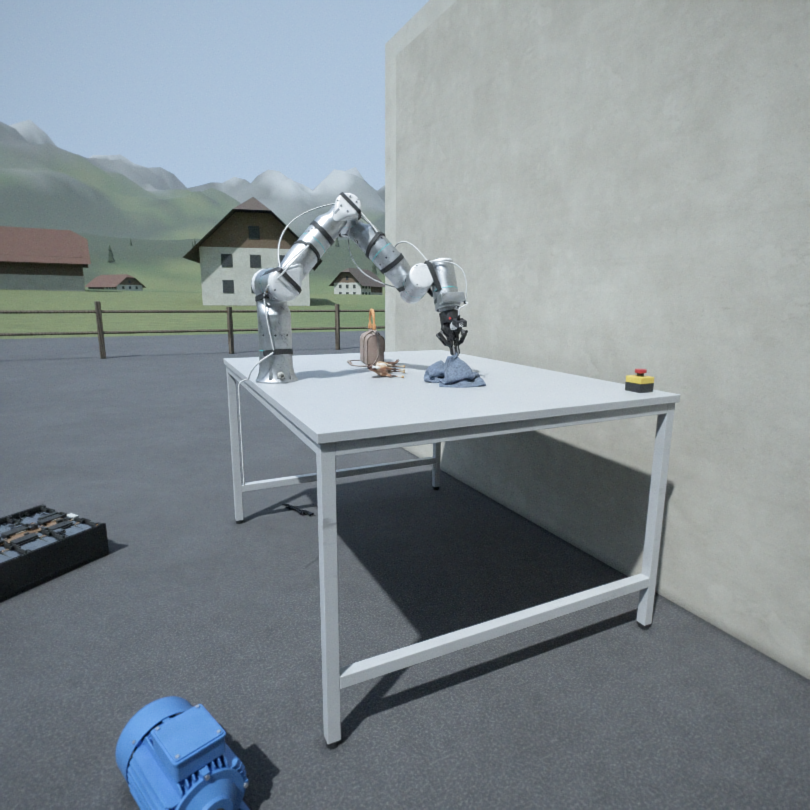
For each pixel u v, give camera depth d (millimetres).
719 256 1910
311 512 3040
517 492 3075
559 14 2493
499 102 2934
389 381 2067
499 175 2986
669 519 2184
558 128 2557
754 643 1912
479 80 3078
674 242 2063
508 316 3017
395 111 4034
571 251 2547
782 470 1780
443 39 3375
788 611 1799
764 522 1846
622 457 2375
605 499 2484
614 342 2362
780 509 1795
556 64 2535
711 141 1902
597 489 2523
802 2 1619
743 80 1789
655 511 1920
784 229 1715
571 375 2276
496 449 3225
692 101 1953
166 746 1173
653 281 2160
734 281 1870
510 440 3094
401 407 1584
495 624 1677
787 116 1680
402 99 3921
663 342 2142
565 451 2695
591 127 2379
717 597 2024
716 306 1935
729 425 1928
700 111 1929
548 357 2750
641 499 2301
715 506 2002
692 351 2033
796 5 1634
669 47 2016
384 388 1909
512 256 2942
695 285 2001
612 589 1885
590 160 2399
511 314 2991
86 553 2460
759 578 1877
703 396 2008
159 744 1183
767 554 1846
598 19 2297
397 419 1428
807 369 1688
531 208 2773
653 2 2060
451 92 3344
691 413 2058
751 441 1863
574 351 2583
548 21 2559
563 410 1614
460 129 3289
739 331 1869
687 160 1989
